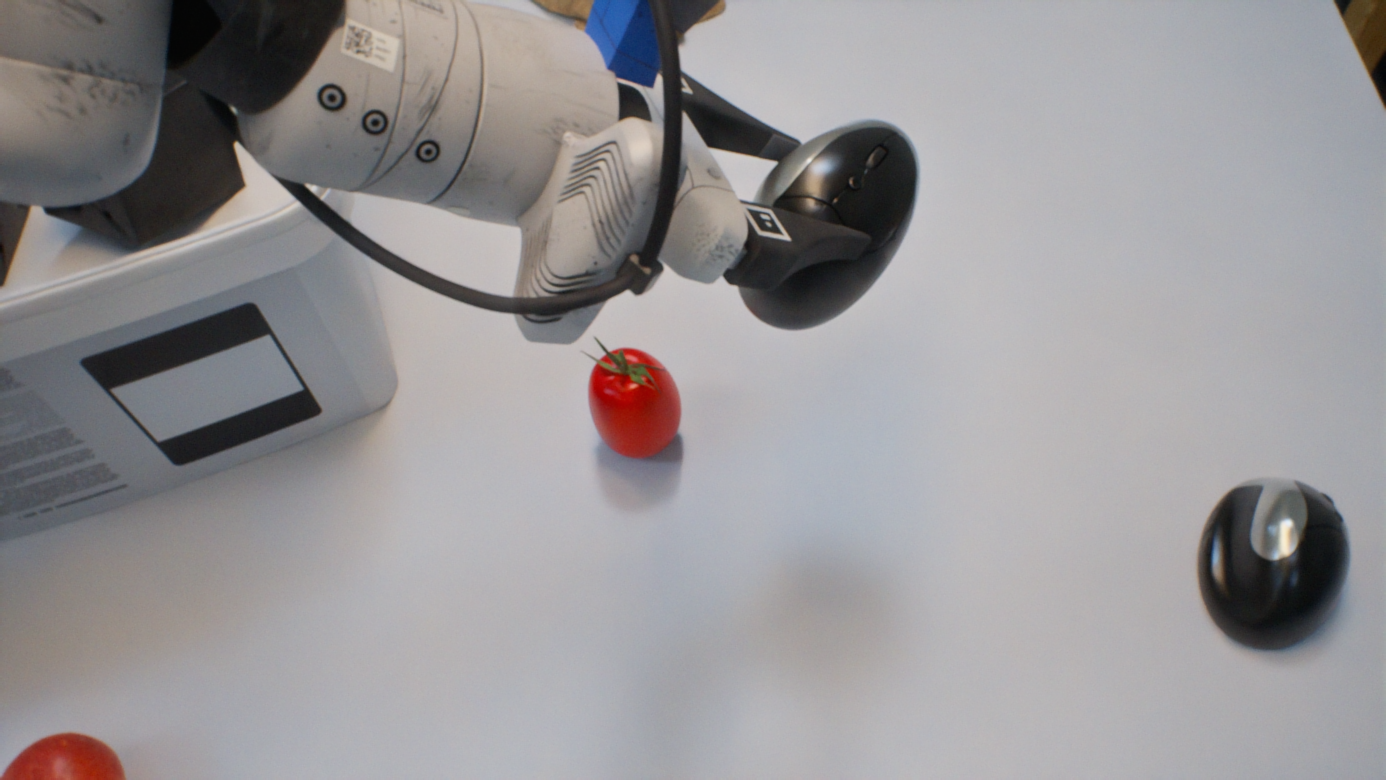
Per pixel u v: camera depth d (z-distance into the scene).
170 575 0.650
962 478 0.669
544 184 0.357
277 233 0.544
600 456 0.688
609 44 0.361
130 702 0.604
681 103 0.310
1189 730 0.574
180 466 0.670
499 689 0.601
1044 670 0.596
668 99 0.308
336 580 0.644
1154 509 0.651
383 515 0.668
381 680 0.606
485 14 0.342
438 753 0.581
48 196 0.276
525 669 0.607
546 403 0.714
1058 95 0.874
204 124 0.534
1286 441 0.676
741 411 0.704
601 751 0.579
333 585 0.642
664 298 0.763
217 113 0.343
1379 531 0.638
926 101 0.875
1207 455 0.672
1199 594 0.619
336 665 0.612
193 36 0.336
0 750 0.591
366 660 0.614
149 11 0.275
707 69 0.909
